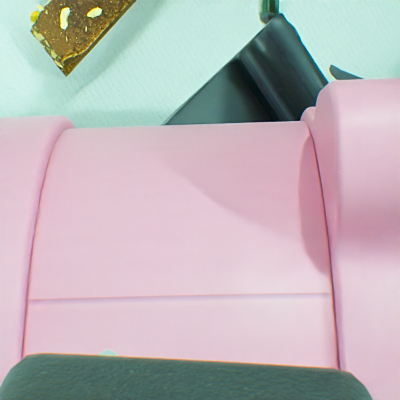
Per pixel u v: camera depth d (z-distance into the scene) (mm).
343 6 575
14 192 192
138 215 189
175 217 188
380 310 172
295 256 181
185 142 210
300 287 178
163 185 195
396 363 168
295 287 178
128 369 73
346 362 169
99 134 218
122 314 177
